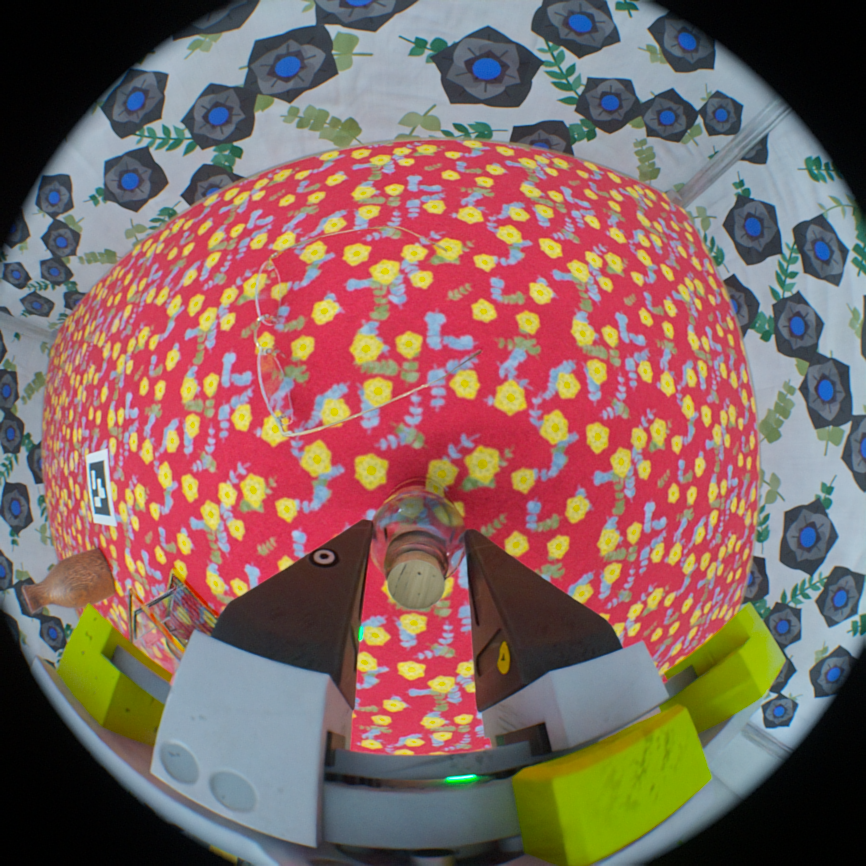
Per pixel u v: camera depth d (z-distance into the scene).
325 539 0.159
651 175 0.189
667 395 0.184
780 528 0.145
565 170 0.196
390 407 0.167
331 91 0.100
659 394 0.183
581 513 0.172
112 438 0.144
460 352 0.172
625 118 0.114
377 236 0.174
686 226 0.211
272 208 0.170
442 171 0.183
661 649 0.171
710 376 0.192
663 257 0.197
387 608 0.159
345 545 0.071
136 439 0.148
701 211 0.185
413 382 0.169
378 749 0.145
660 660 0.170
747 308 0.179
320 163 0.177
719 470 0.186
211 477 0.155
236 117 0.085
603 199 0.197
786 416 0.146
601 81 0.076
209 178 0.140
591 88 0.090
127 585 0.133
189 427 0.155
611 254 0.190
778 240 0.084
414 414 0.168
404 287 0.173
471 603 0.072
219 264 0.164
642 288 0.190
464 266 0.177
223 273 0.164
